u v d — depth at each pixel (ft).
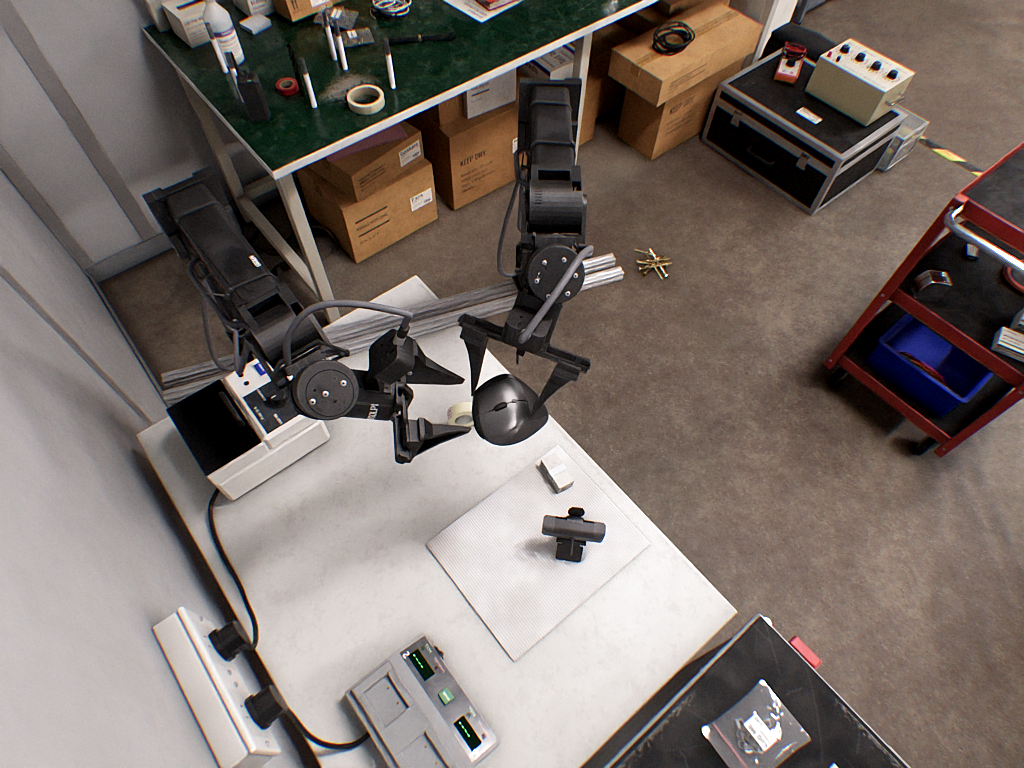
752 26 8.468
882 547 6.375
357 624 3.131
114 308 7.871
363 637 3.100
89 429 3.157
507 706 2.947
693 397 7.274
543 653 3.069
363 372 2.426
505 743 2.869
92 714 1.497
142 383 6.200
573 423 7.083
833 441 6.995
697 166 9.352
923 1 11.821
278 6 6.456
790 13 10.410
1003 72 10.662
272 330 2.238
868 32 11.259
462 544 3.332
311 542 3.344
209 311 7.860
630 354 7.580
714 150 9.544
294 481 3.524
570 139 2.602
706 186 9.128
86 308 5.858
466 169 8.382
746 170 9.273
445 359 3.960
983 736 5.506
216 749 2.017
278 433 3.278
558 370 2.531
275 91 5.913
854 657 5.832
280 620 3.138
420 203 8.287
